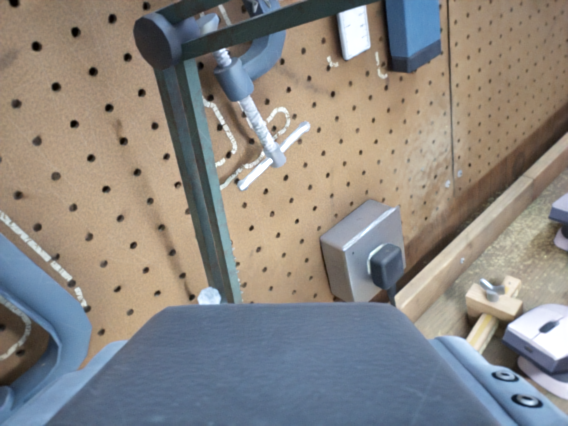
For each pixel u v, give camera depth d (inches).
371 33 18.84
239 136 16.16
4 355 13.16
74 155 12.84
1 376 13.29
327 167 19.43
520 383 3.51
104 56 12.60
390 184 22.61
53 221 12.98
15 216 12.33
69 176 12.91
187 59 9.84
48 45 11.69
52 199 12.80
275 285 19.46
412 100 21.82
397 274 20.52
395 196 23.16
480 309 22.78
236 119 15.88
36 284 11.91
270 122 16.85
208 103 15.01
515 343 19.47
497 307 21.92
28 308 11.85
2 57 11.14
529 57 27.92
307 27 16.70
